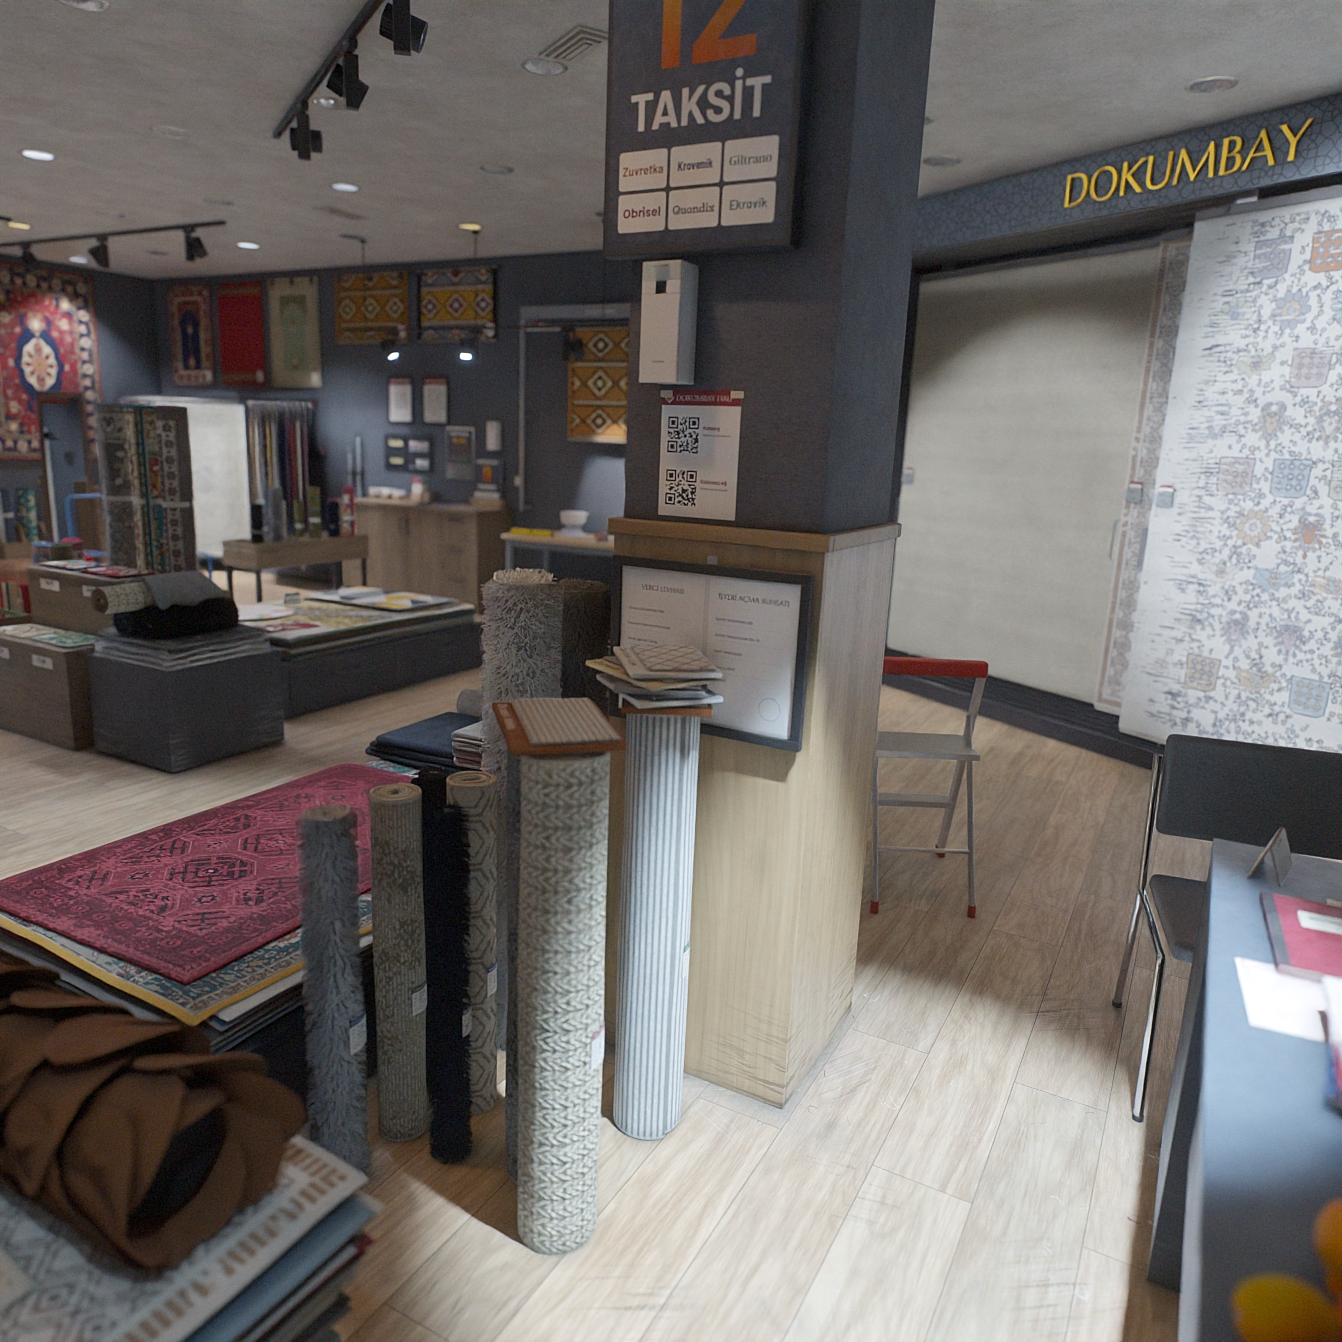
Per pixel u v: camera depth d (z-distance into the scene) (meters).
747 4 1.869
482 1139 2.195
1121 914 3.411
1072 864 3.814
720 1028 2.377
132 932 2.206
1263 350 4.431
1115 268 5.431
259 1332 1.238
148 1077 1.266
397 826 2.008
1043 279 5.825
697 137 1.963
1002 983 2.933
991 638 6.375
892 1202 2.060
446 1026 2.044
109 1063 1.302
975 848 3.931
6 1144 1.382
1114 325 5.464
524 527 8.750
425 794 2.193
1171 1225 1.847
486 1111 2.283
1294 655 4.425
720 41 1.906
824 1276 1.869
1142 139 4.658
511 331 8.446
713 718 2.206
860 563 2.248
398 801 1.996
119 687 4.456
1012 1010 2.792
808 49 1.853
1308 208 4.227
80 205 7.050
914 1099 2.391
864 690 2.422
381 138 5.137
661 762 2.007
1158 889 2.540
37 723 4.753
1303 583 4.368
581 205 6.432
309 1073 2.181
